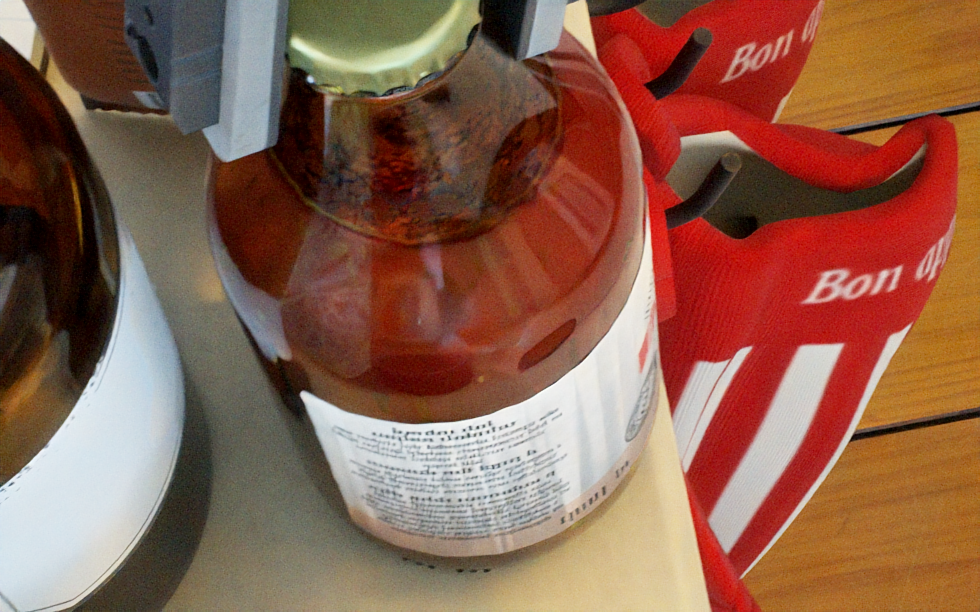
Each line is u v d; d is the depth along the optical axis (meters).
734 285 0.740
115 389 0.437
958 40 1.538
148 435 0.460
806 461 0.823
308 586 0.510
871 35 1.543
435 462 0.442
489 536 0.478
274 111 0.374
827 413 0.804
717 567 0.769
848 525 1.442
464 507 0.463
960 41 1.538
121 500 0.460
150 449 0.464
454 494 0.456
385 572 0.510
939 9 1.546
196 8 0.357
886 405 1.464
